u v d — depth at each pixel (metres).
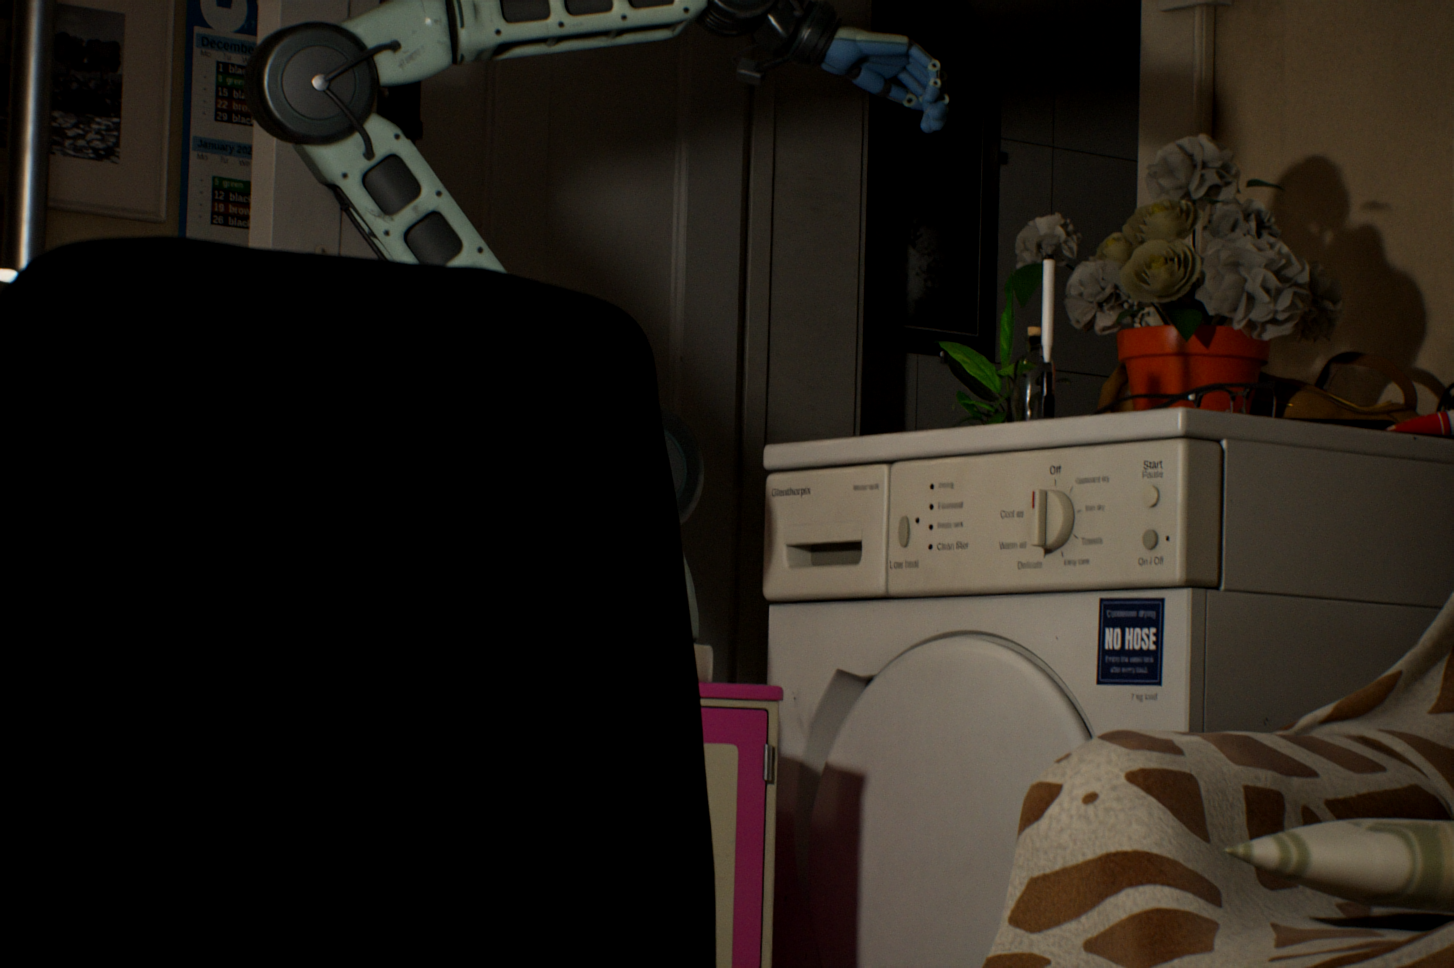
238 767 2.041
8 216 3.727
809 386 5.350
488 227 4.903
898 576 3.837
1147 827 3.171
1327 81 4.406
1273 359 4.440
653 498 2.167
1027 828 3.257
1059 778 3.252
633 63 5.111
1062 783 3.243
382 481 2.097
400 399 2.103
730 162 5.221
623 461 2.173
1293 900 3.195
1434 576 3.731
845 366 5.390
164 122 5.034
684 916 2.125
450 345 2.118
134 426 2.032
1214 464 3.564
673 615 2.153
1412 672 3.491
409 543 2.096
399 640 2.090
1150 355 4.063
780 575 3.981
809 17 3.799
